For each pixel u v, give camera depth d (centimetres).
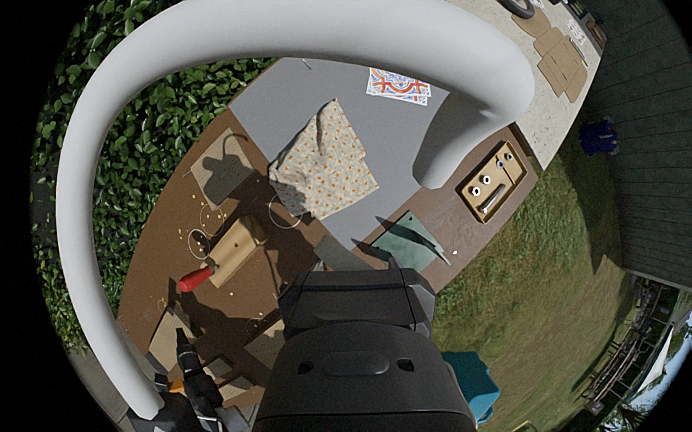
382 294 12.5
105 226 25.9
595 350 185.5
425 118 47.5
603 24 56.6
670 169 55.8
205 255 43.1
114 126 18.1
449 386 5.2
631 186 119.6
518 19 50.0
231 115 42.5
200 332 42.5
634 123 85.1
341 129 44.7
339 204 45.4
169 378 40.3
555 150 53.3
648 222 103.7
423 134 47.6
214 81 38.9
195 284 27.4
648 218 102.7
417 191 48.4
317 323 9.4
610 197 151.4
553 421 211.5
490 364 139.4
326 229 46.6
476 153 49.7
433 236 49.4
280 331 42.6
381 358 5.5
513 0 46.6
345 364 5.1
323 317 9.9
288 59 43.0
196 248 42.7
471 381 95.8
